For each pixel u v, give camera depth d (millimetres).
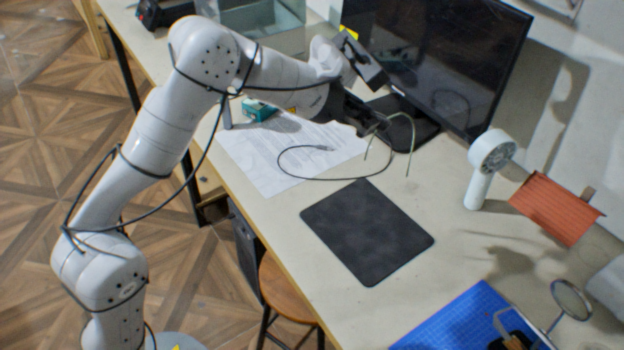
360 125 686
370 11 1147
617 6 825
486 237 989
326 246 964
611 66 873
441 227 1005
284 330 1642
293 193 1063
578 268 941
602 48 874
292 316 1170
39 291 1728
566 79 957
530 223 1018
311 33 1555
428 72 1065
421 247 963
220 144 1171
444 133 1218
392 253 951
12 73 2665
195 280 1772
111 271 585
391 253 951
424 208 1041
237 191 1064
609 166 952
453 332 838
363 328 843
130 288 618
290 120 1240
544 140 1058
